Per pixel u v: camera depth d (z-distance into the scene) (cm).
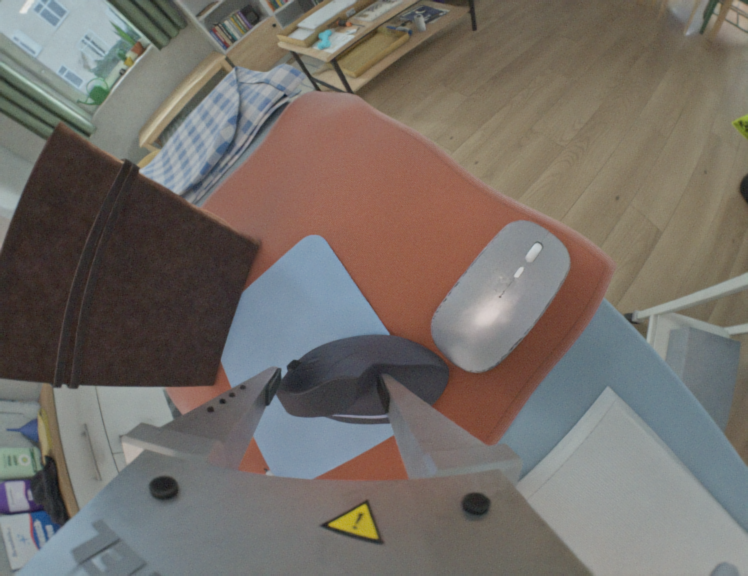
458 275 20.2
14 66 79.3
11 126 100.1
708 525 7.1
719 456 8.9
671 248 79.9
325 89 174.1
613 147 99.3
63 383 11.3
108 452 60.3
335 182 26.6
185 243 19.3
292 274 24.6
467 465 6.6
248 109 34.4
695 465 9.7
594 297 16.3
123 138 180.9
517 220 19.8
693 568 6.1
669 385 12.5
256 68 194.7
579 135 106.8
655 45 101.1
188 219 19.1
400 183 24.1
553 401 15.5
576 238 17.8
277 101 32.8
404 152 24.9
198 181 32.3
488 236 20.2
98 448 58.2
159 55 157.0
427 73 148.2
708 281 69.8
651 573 7.6
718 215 72.4
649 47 102.5
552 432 14.8
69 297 11.6
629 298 82.9
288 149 30.5
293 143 30.4
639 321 72.8
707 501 8.0
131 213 14.8
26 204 8.5
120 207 13.9
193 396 24.9
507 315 16.1
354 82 141.6
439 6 145.2
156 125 166.9
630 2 115.3
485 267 17.4
